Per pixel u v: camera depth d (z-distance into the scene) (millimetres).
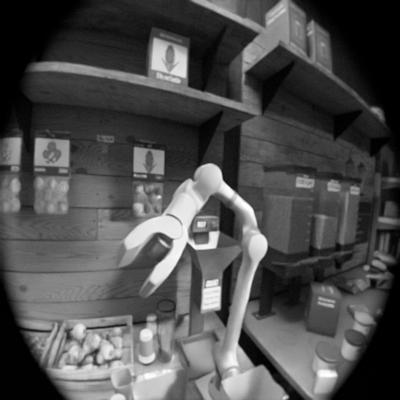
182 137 900
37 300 701
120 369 538
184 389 488
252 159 1073
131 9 616
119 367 563
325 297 853
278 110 1121
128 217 832
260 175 1104
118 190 806
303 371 667
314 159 1293
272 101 1097
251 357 1248
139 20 673
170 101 663
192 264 812
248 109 708
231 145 1034
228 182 1047
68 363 573
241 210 531
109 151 779
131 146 813
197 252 606
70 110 703
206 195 487
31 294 690
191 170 932
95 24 672
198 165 930
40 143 592
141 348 679
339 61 1404
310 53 958
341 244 1020
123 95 625
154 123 843
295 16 840
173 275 941
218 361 566
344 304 1120
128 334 815
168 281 933
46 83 510
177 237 358
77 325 680
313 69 868
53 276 725
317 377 561
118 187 805
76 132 721
